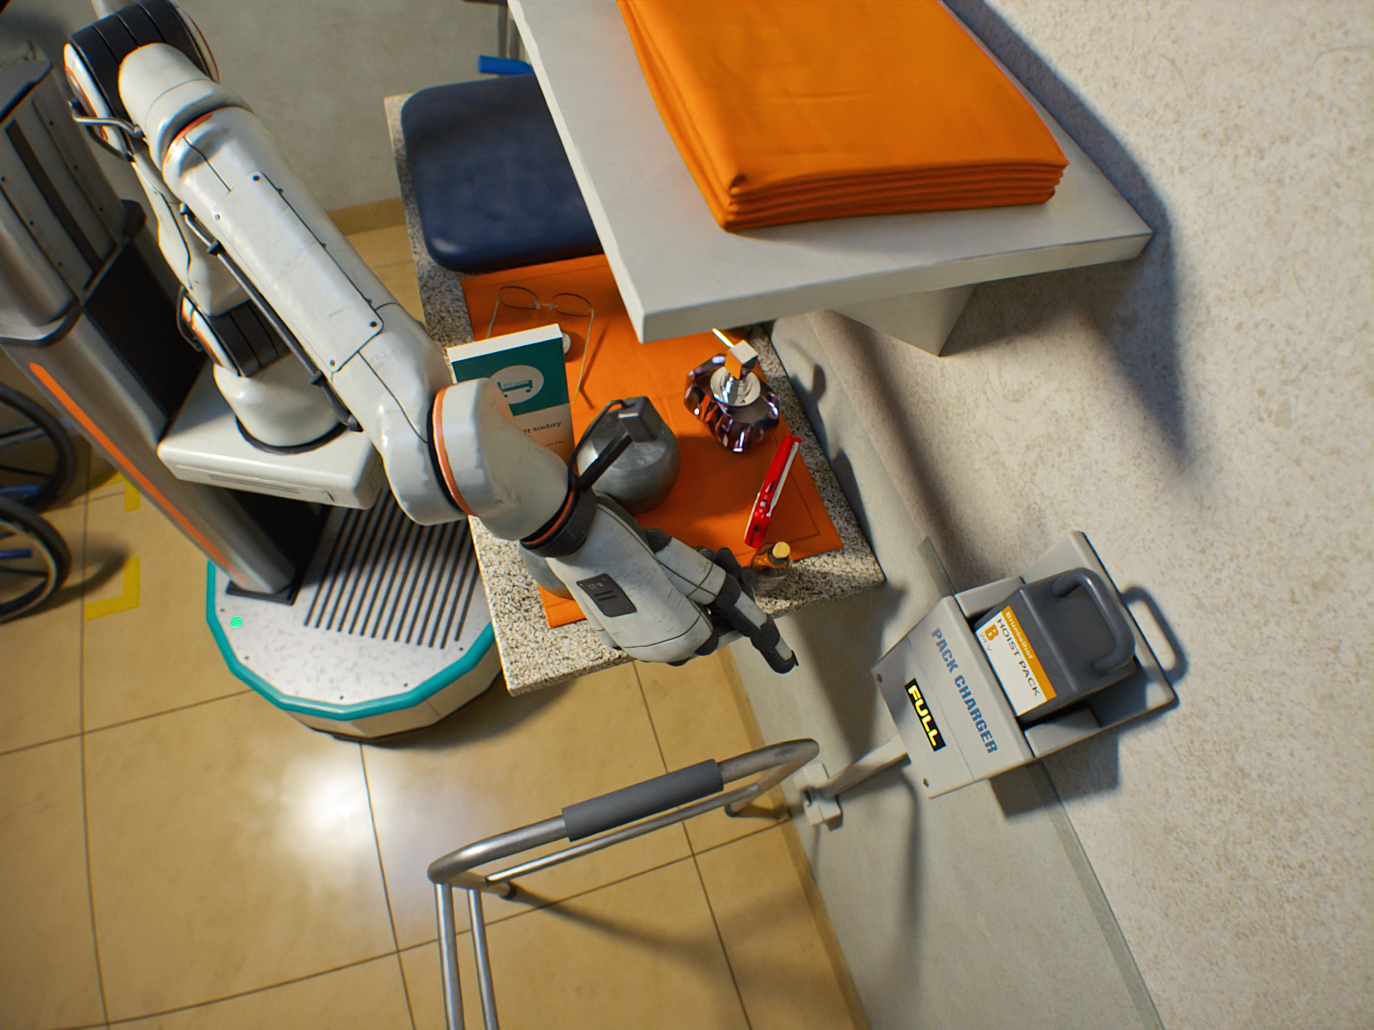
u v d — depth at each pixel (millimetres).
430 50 1804
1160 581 455
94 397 827
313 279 448
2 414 1781
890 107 360
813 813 1180
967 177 357
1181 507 426
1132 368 436
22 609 1501
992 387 569
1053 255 381
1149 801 504
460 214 949
